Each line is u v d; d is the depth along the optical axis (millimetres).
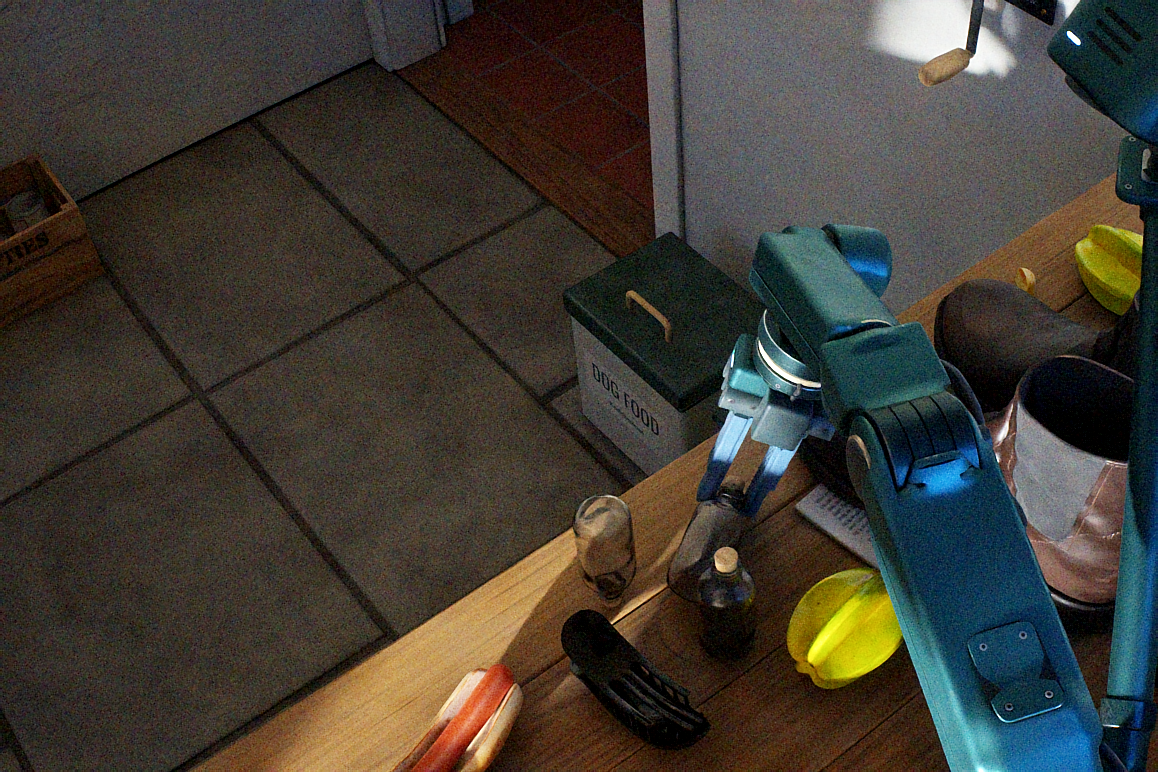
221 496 2247
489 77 2981
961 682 668
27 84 2550
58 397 2406
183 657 2044
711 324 2071
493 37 3082
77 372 2445
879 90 1760
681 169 2246
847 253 877
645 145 2805
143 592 2124
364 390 2392
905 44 1676
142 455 2311
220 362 2449
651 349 2042
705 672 982
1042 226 1277
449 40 3081
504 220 2673
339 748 950
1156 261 816
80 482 2275
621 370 2107
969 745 656
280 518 2214
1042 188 1613
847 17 1736
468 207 2700
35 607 2109
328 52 2966
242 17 2777
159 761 1928
